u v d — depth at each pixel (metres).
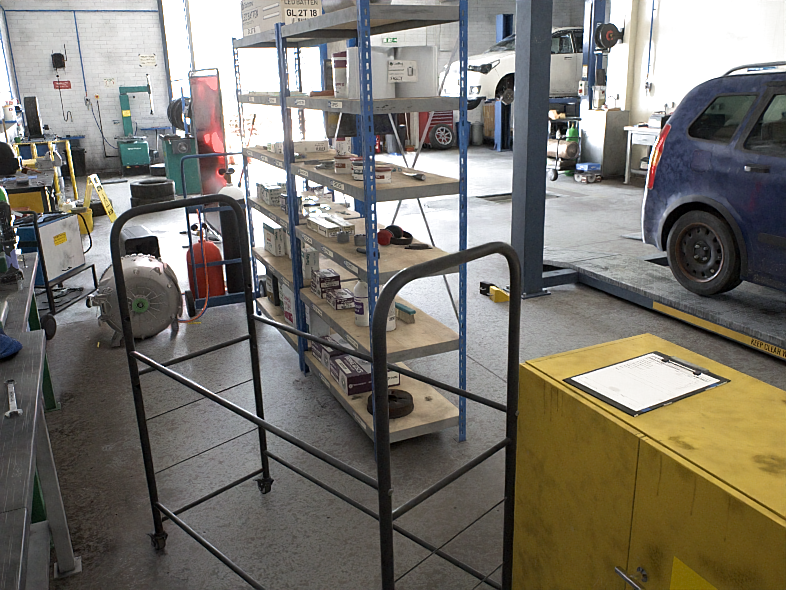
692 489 1.333
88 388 3.875
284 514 2.703
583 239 6.995
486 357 4.150
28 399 1.744
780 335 3.930
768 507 1.201
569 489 1.713
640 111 10.641
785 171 3.916
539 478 1.832
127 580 2.361
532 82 4.776
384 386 1.389
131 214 2.165
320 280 3.623
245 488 2.883
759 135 5.348
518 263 1.661
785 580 1.166
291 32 3.249
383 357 1.369
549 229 7.482
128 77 13.258
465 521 2.630
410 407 3.195
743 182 4.177
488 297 5.263
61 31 12.582
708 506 1.302
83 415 3.558
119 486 2.919
